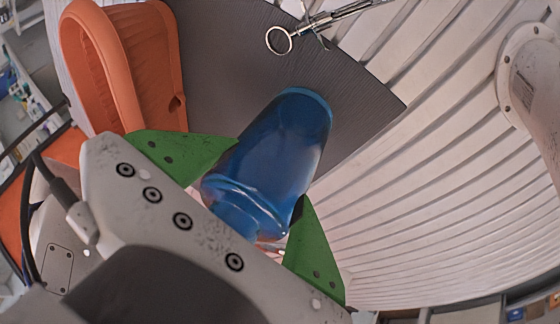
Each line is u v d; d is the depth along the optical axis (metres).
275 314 0.067
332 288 0.100
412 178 0.265
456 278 0.335
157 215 0.073
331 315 0.080
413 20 0.153
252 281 0.074
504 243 0.210
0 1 0.777
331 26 0.189
